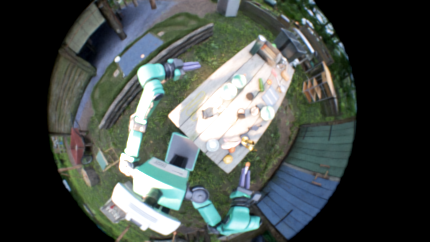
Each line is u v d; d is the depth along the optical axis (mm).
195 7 2020
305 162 781
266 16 1541
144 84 266
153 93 262
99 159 886
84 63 979
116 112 1275
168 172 418
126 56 1245
